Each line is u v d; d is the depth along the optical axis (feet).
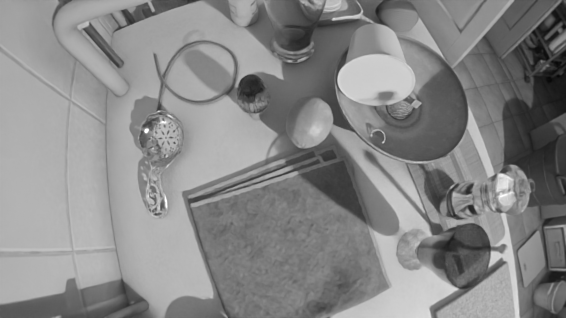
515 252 3.402
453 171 1.060
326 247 0.975
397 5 1.126
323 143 1.122
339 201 1.020
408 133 1.058
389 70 0.849
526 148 3.958
